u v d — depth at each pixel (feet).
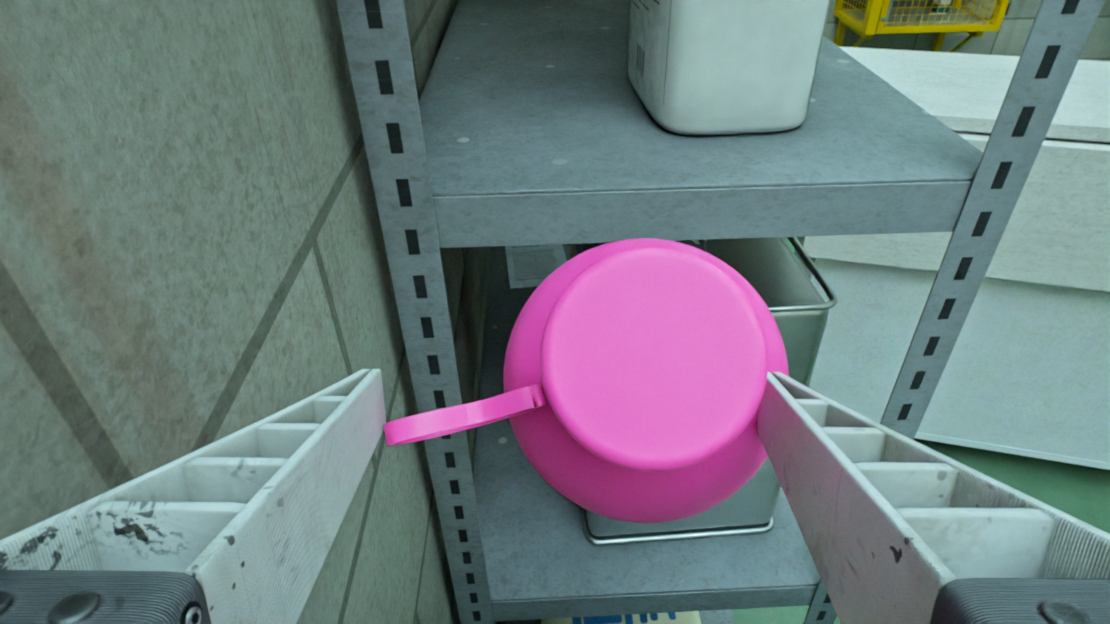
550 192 1.589
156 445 0.730
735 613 4.773
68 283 0.604
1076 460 5.515
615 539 2.814
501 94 2.139
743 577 2.695
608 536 2.855
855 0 10.269
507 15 3.003
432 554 2.350
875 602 0.293
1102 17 10.624
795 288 2.246
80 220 0.623
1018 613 0.225
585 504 0.516
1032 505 0.294
